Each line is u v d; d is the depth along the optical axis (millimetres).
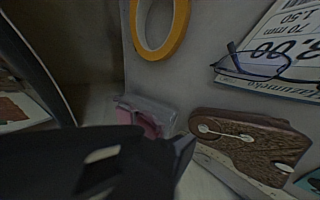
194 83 152
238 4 105
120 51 680
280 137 94
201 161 207
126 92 280
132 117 187
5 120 227
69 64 486
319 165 121
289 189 142
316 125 110
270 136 97
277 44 95
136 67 216
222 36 116
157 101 217
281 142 95
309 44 90
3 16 144
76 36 474
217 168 188
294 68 96
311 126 112
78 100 389
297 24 90
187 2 108
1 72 224
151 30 163
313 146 117
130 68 230
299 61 94
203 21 121
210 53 127
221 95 137
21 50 156
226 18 111
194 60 140
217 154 173
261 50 92
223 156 168
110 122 301
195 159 213
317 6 87
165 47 137
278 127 95
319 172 123
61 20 432
